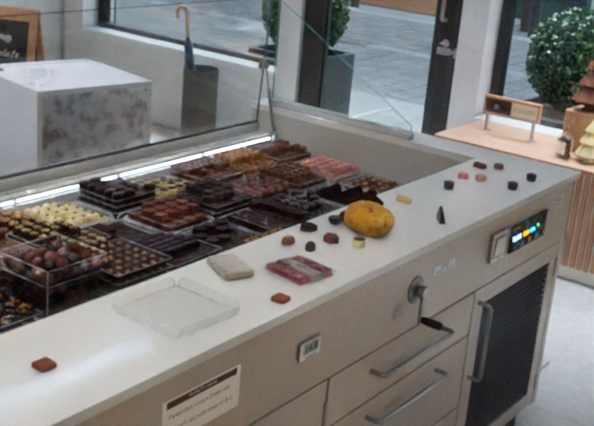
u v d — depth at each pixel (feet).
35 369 5.198
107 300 6.073
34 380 5.098
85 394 5.007
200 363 5.546
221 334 5.763
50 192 8.907
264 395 6.258
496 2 16.673
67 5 22.490
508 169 9.649
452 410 8.842
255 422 6.261
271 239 7.300
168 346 5.568
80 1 22.218
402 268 7.346
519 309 9.637
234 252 6.995
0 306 6.531
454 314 8.328
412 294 7.553
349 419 7.276
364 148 10.720
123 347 5.513
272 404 6.363
